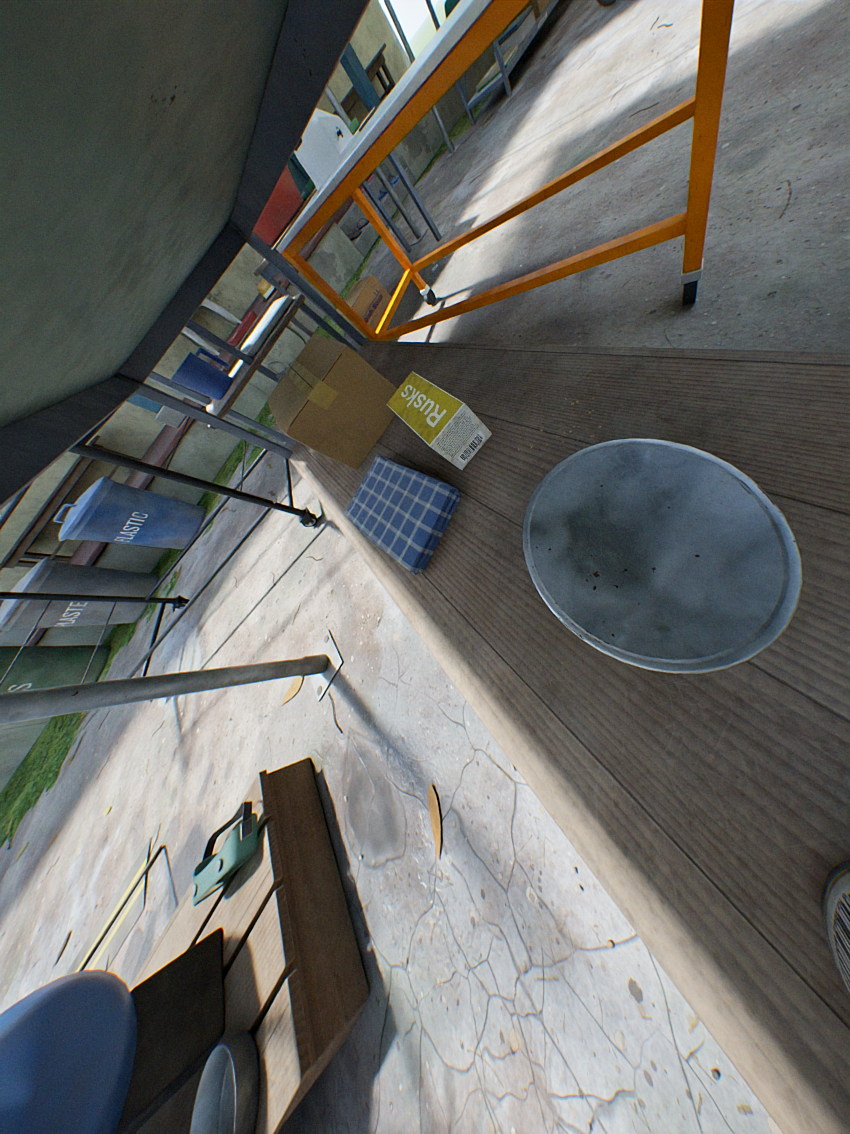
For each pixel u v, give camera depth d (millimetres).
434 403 477
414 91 482
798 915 180
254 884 532
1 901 1463
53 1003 383
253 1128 379
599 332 775
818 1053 161
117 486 1919
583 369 449
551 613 331
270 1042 413
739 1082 285
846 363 274
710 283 651
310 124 741
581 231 1006
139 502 1957
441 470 540
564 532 269
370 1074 437
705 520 213
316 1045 410
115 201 218
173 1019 439
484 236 1448
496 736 312
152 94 178
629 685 268
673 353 376
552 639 320
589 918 380
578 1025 351
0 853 1763
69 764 1716
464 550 436
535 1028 368
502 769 500
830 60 713
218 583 1558
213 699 1113
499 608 368
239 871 562
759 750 213
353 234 2915
